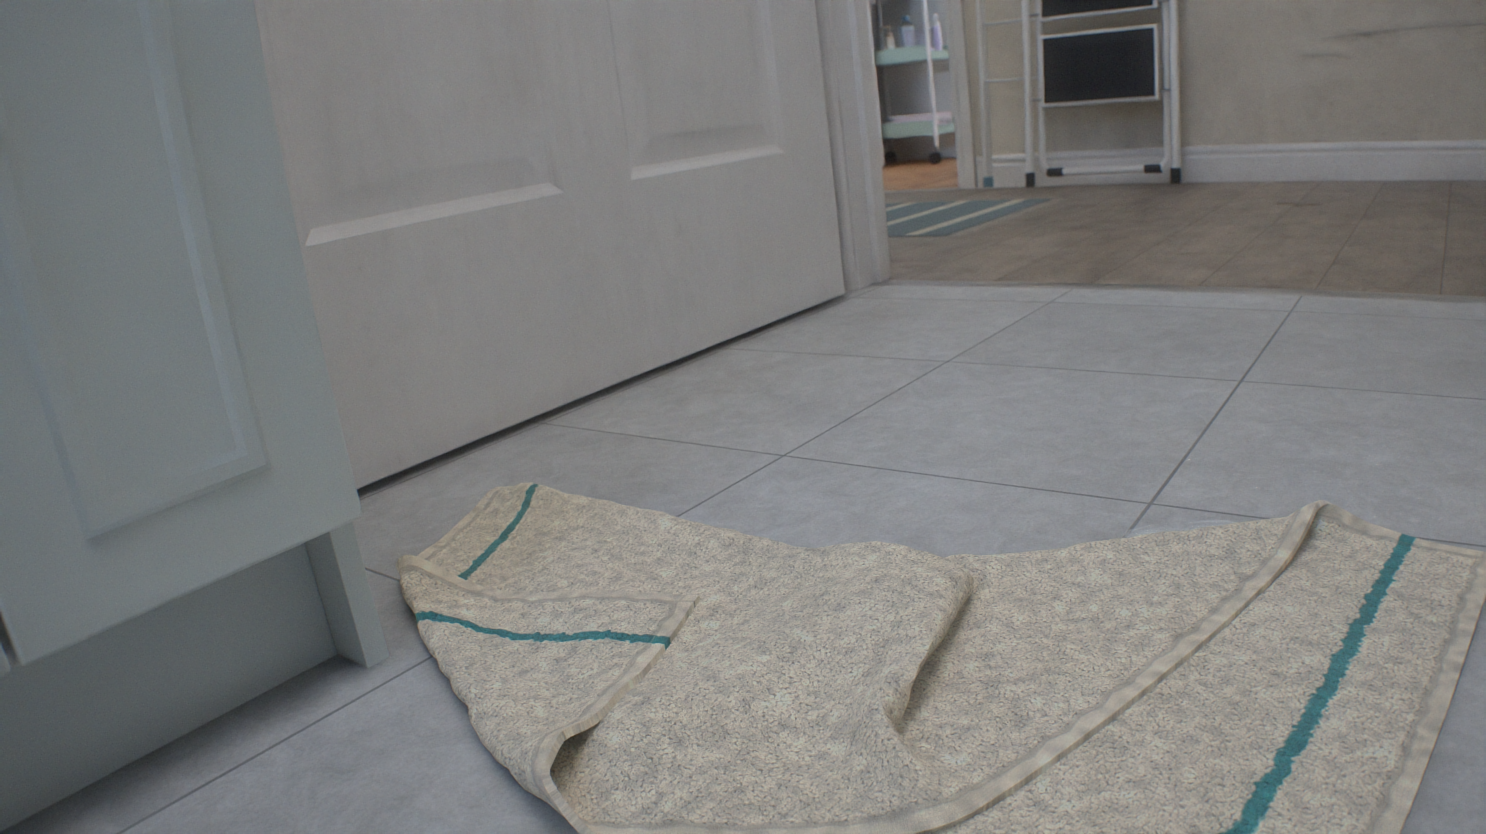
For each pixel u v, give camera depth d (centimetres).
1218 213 193.5
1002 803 38.6
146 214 41.9
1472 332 94.3
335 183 80.9
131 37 40.2
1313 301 114.1
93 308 40.4
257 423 47.4
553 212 100.5
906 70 447.1
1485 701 39.9
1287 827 34.6
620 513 71.3
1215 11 238.0
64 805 44.5
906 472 76.3
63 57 38.0
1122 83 243.9
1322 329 101.7
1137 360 98.3
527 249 98.3
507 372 97.8
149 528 43.4
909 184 330.8
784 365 112.7
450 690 52.7
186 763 47.6
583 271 104.6
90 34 38.8
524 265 98.2
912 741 42.6
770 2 125.6
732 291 125.0
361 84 81.6
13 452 38.2
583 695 48.5
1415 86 215.7
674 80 113.0
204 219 44.0
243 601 52.7
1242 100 241.3
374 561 71.3
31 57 37.0
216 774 46.5
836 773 41.2
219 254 45.1
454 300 91.9
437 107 88.1
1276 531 55.1
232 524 46.8
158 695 49.0
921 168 401.3
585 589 61.2
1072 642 48.7
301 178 78.7
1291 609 49.1
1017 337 112.8
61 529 40.1
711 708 45.1
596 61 102.9
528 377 100.0
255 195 46.2
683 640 53.8
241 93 44.9
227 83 44.3
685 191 116.2
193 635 50.5
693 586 60.0
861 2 144.3
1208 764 38.9
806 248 137.1
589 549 67.2
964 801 38.2
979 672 47.3
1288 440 72.7
